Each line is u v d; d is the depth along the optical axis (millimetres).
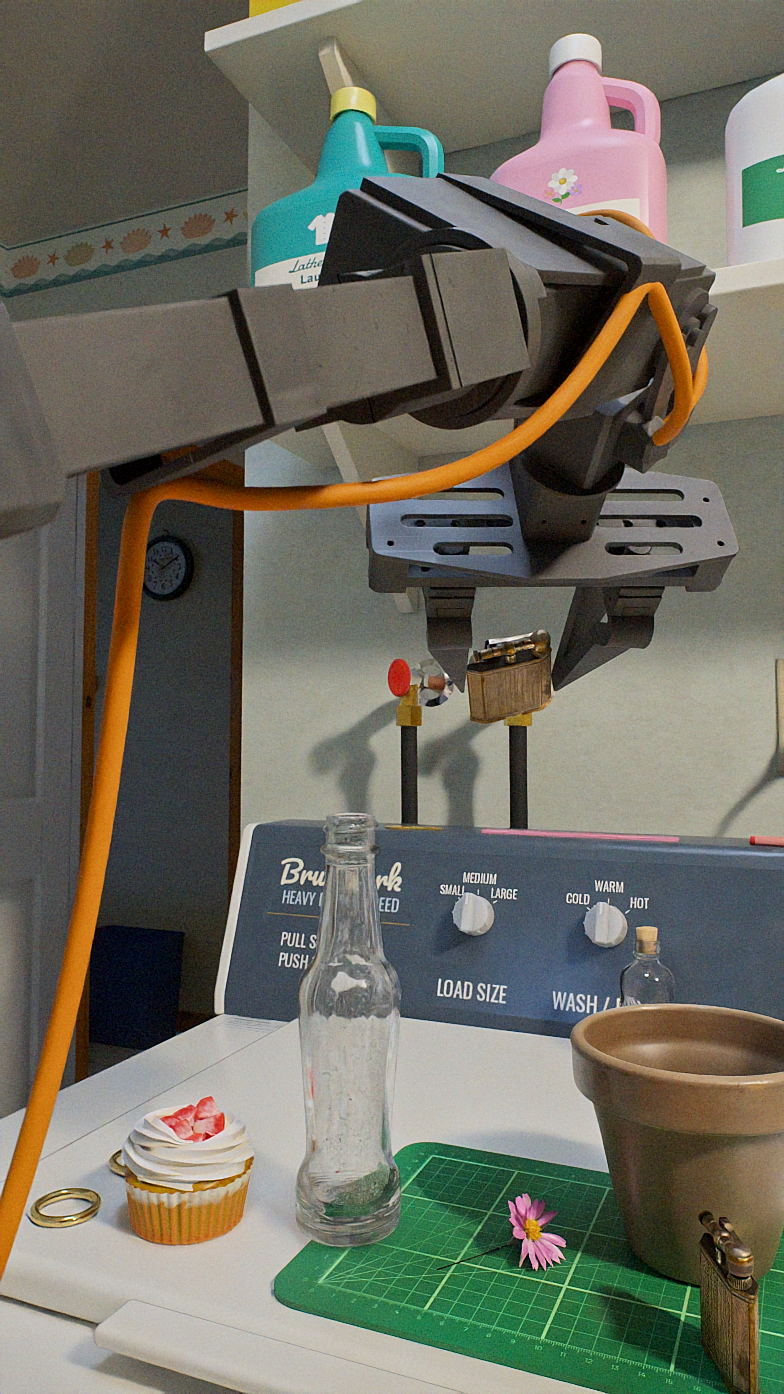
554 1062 721
